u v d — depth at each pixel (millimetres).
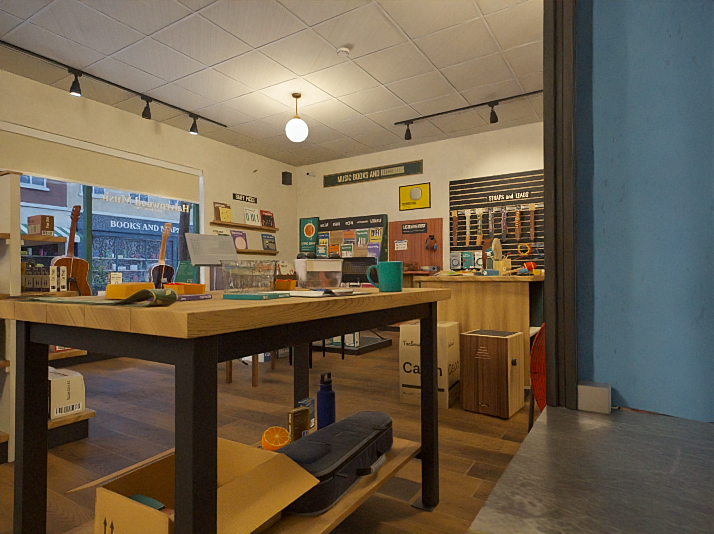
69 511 1570
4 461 1985
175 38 3680
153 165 5592
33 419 1036
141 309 705
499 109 5288
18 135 4381
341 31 3575
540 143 5717
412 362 2797
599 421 419
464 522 1469
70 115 4746
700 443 366
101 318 766
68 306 830
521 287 2840
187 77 4382
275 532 1071
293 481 1039
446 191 6411
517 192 5846
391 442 1549
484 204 6089
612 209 470
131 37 3667
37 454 1043
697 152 426
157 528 857
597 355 475
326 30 3560
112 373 3767
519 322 2847
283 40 3707
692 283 425
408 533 1408
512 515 257
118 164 5212
